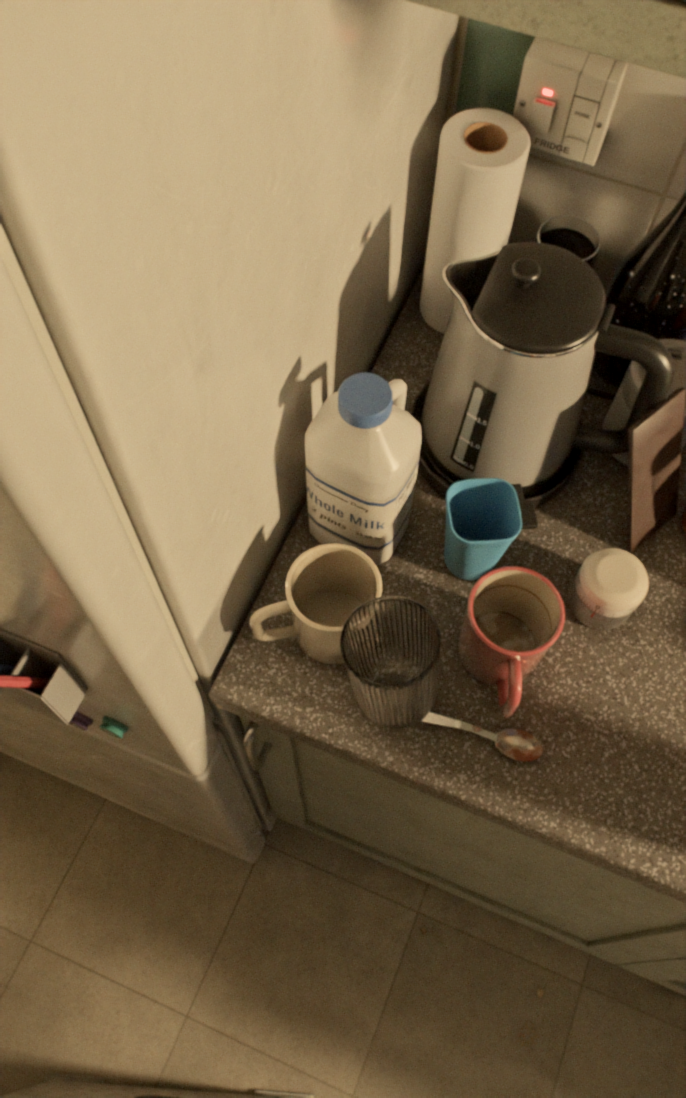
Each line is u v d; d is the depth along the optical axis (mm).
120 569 530
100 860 1605
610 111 790
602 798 772
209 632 758
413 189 877
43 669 709
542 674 820
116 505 521
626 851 753
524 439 804
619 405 868
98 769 1235
